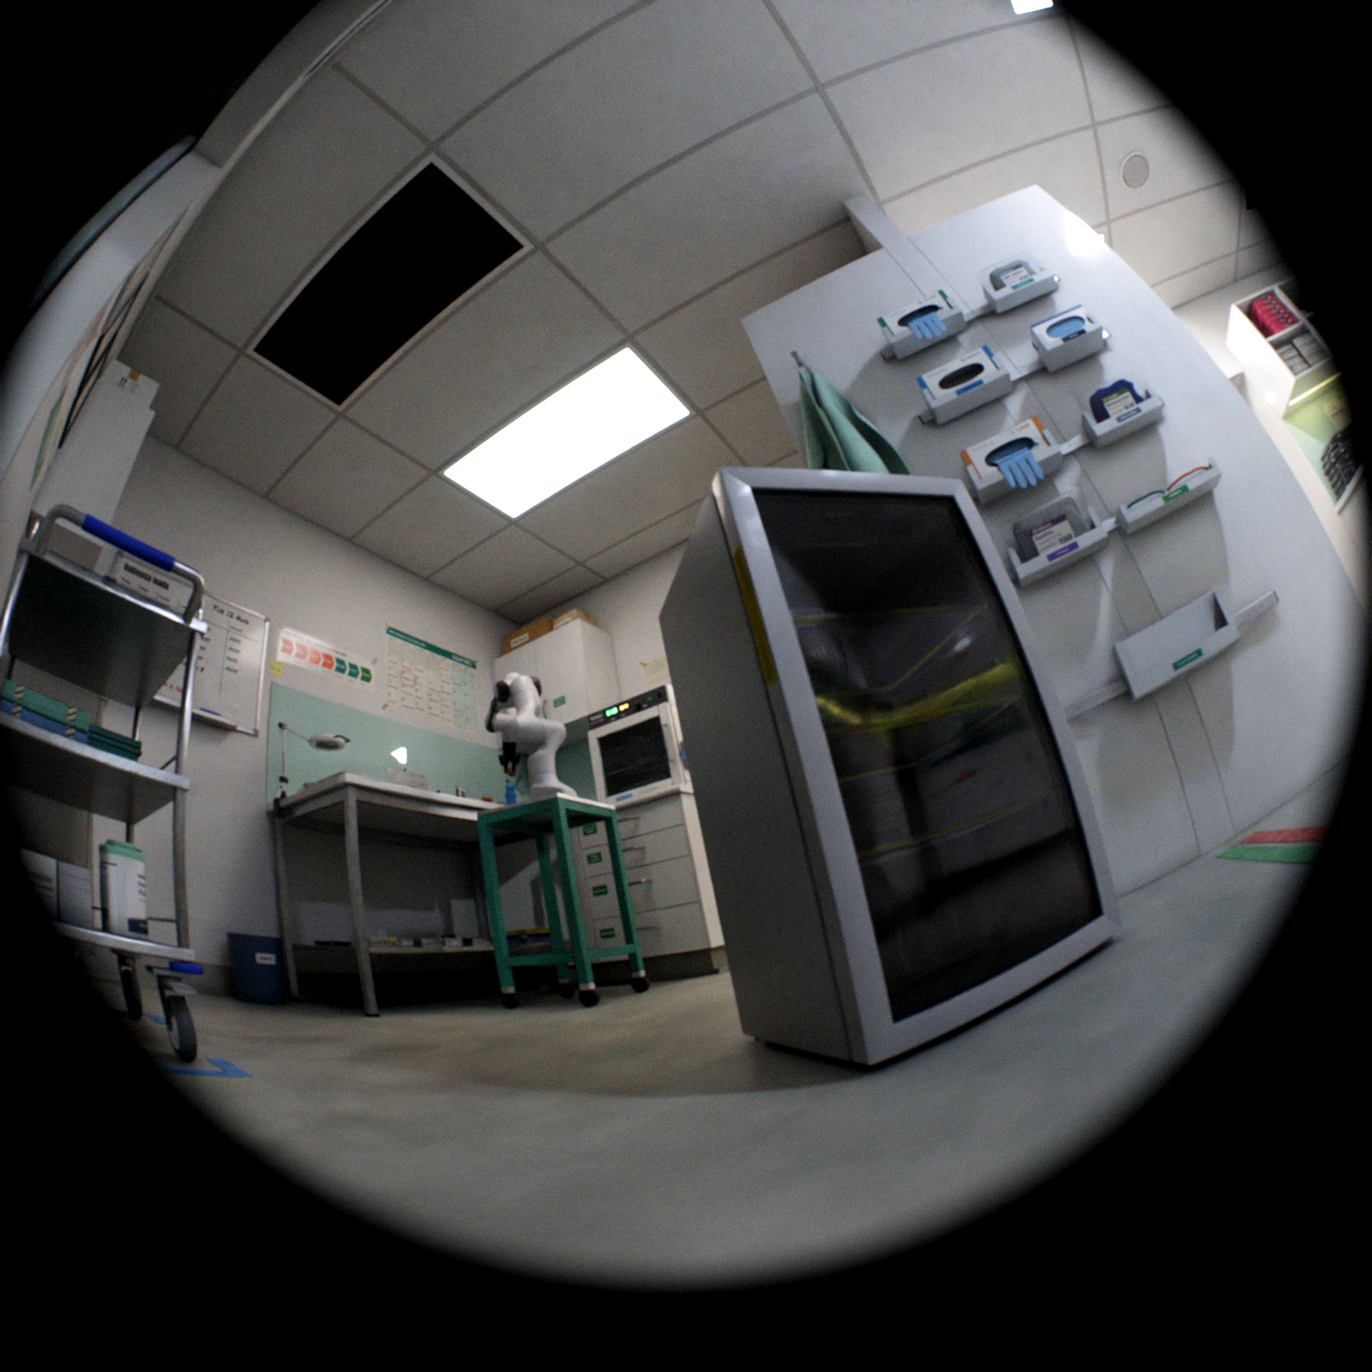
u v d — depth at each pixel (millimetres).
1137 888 949
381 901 2556
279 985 1679
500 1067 872
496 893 2127
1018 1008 574
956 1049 516
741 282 2433
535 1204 299
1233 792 885
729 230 2199
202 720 2124
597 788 3117
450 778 3333
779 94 1682
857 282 1929
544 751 2478
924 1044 582
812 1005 673
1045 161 1892
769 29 1441
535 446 3058
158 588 2130
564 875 2030
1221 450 1110
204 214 1461
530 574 4014
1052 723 833
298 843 2320
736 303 2528
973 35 1394
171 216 945
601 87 1590
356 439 2741
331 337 2214
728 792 959
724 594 950
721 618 966
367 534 3349
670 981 2402
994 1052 455
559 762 3912
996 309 1568
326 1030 1190
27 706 630
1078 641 1223
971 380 1485
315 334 2175
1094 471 1313
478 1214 272
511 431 2937
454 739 3495
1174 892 733
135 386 1557
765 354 2025
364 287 2065
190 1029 576
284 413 2474
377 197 1753
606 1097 642
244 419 2420
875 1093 462
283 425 2530
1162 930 572
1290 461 2134
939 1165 258
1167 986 378
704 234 2202
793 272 2416
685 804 2734
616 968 2628
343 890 2406
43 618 815
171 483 2343
